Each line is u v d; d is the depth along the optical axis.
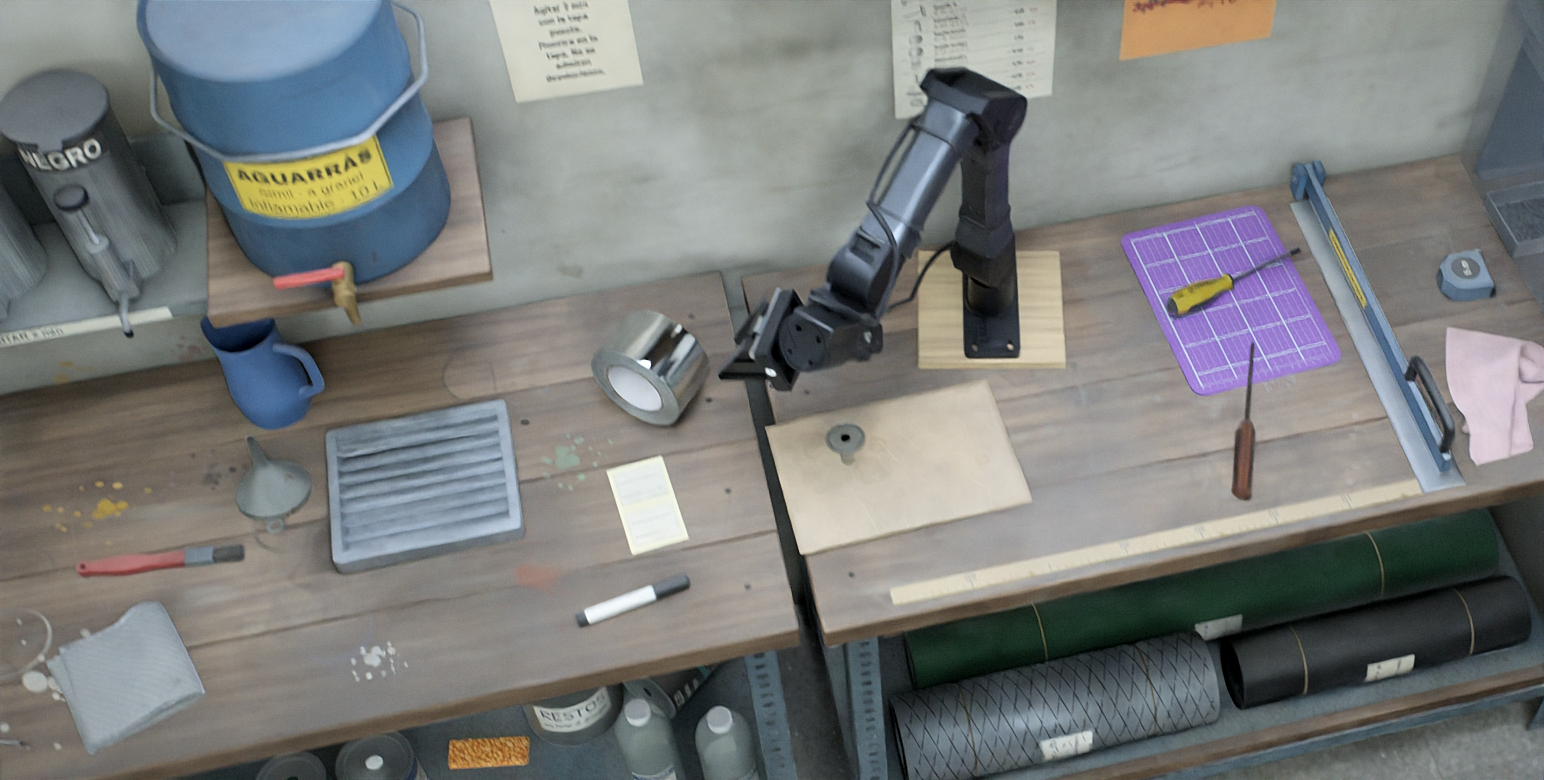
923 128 2.042
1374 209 2.608
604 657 2.109
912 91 2.292
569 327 2.385
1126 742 2.889
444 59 2.060
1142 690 2.782
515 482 2.209
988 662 2.841
